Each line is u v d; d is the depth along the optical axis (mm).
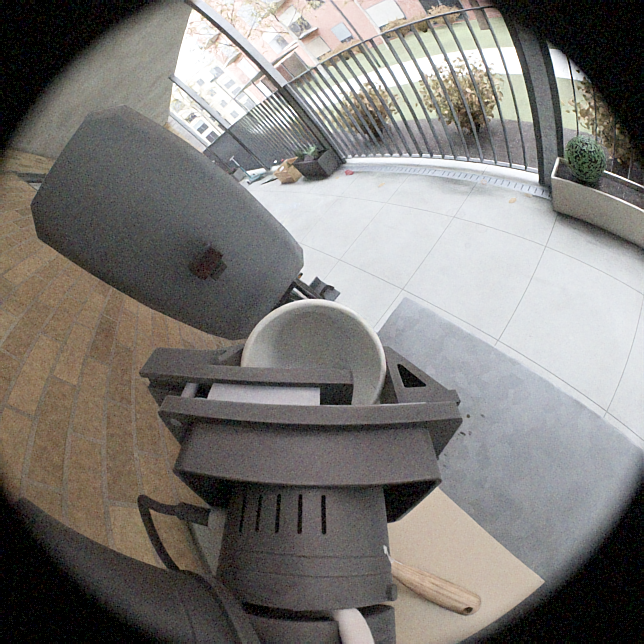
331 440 72
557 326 803
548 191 1014
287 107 2099
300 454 68
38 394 258
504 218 1157
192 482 71
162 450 418
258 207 470
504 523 169
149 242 340
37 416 230
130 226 302
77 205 215
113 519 217
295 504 57
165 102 3375
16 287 338
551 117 652
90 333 508
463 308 1126
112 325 620
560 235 907
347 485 60
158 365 91
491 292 1064
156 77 2037
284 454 68
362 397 146
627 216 534
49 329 380
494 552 155
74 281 595
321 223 2192
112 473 283
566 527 121
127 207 281
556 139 737
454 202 1420
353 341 183
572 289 799
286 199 2932
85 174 199
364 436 73
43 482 165
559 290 843
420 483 74
